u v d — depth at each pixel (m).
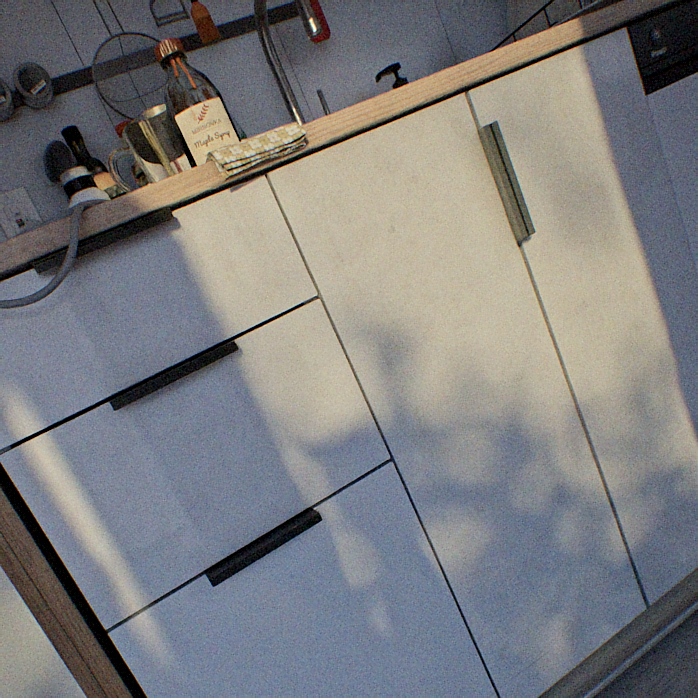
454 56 1.396
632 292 0.886
